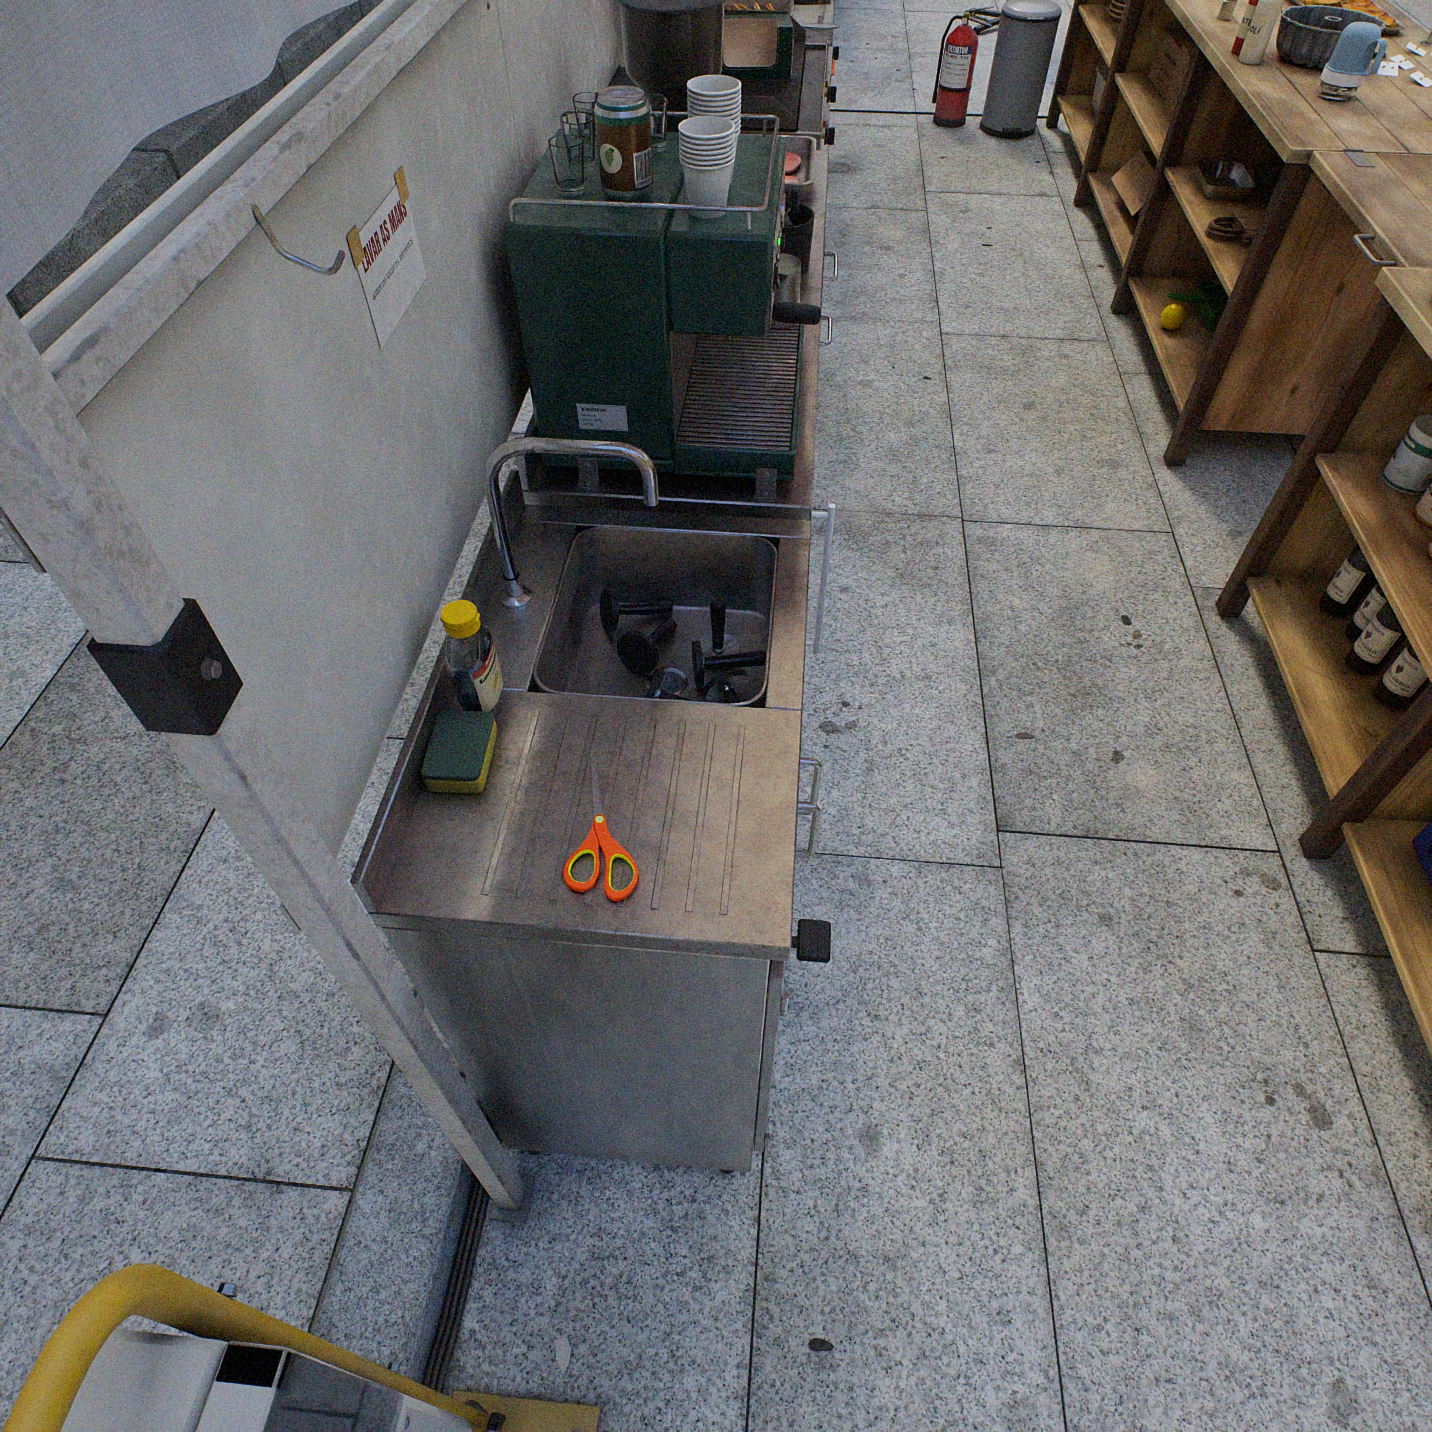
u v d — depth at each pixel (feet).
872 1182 5.238
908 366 10.718
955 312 11.519
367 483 2.991
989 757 7.158
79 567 1.662
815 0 10.403
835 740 7.247
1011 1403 4.601
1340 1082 5.590
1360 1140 5.381
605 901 3.188
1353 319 8.296
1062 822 6.765
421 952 3.358
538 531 4.435
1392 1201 5.178
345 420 2.816
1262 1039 5.755
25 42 1.538
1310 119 7.687
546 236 3.807
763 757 3.580
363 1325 4.530
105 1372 1.804
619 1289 4.909
